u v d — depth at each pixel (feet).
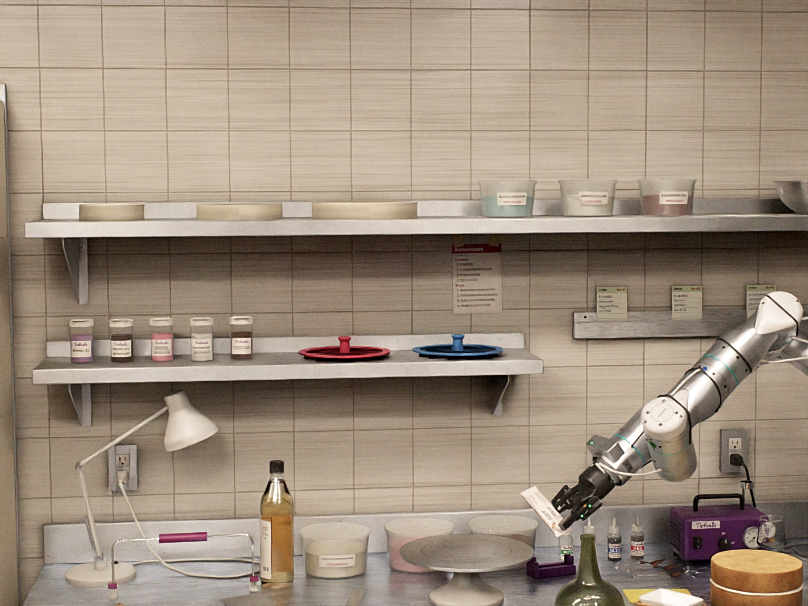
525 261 11.677
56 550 11.360
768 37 11.754
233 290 11.420
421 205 11.492
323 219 10.649
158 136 11.249
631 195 11.733
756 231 11.883
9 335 11.096
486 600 10.126
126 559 11.431
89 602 10.318
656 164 11.735
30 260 11.215
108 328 11.331
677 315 11.823
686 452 10.227
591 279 11.754
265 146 11.353
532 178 11.625
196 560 11.437
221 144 11.311
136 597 10.438
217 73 11.261
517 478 11.824
